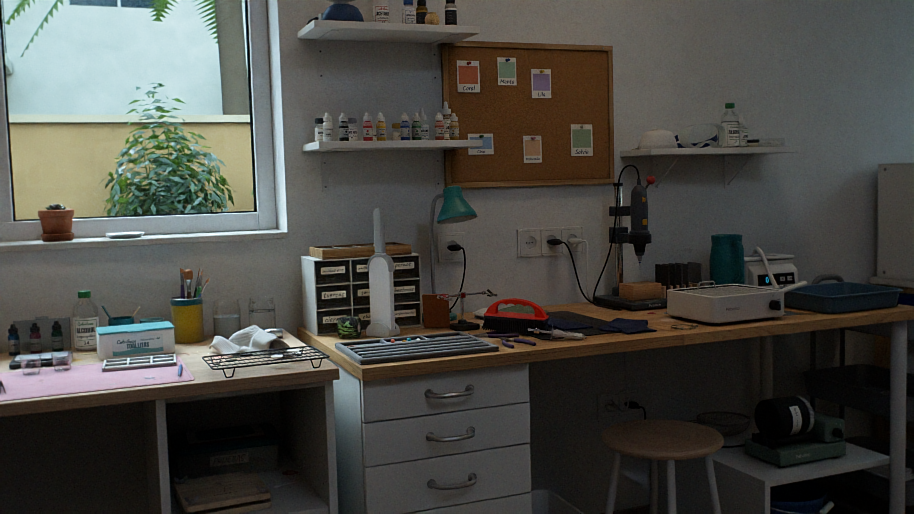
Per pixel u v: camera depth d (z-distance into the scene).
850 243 3.207
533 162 2.701
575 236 2.783
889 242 3.159
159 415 1.795
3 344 2.207
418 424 1.958
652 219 2.888
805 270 3.138
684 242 2.940
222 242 2.388
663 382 2.944
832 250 3.178
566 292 2.787
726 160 2.978
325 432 1.938
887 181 3.152
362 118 2.509
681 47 2.889
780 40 3.035
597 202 2.808
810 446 2.554
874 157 3.224
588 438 2.850
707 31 2.922
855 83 3.169
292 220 2.454
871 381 3.117
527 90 2.680
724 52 2.952
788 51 3.050
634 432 2.445
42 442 2.254
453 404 1.987
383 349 2.030
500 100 2.649
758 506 2.453
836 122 3.148
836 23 3.120
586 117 2.760
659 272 2.789
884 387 3.067
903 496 2.524
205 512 1.895
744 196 3.019
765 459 2.565
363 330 2.339
